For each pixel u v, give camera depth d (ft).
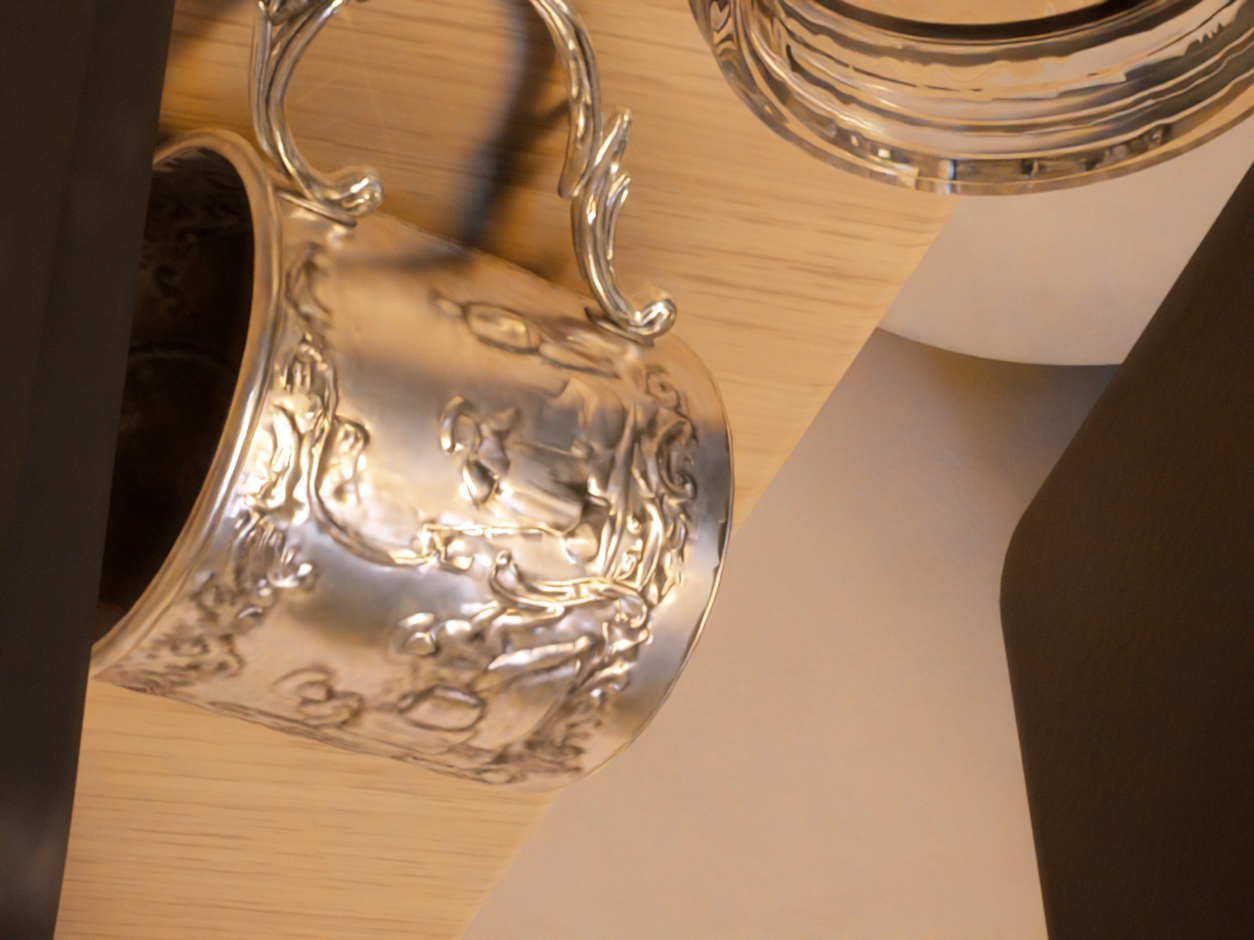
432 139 0.952
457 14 0.893
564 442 0.908
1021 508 2.776
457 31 0.901
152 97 0.203
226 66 0.912
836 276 1.036
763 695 2.545
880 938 2.444
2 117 0.191
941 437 2.791
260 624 0.864
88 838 1.487
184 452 1.029
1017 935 2.494
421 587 0.881
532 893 2.353
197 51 0.904
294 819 1.472
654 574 0.930
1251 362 0.274
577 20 0.879
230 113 0.934
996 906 2.503
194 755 1.395
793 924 2.422
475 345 0.896
